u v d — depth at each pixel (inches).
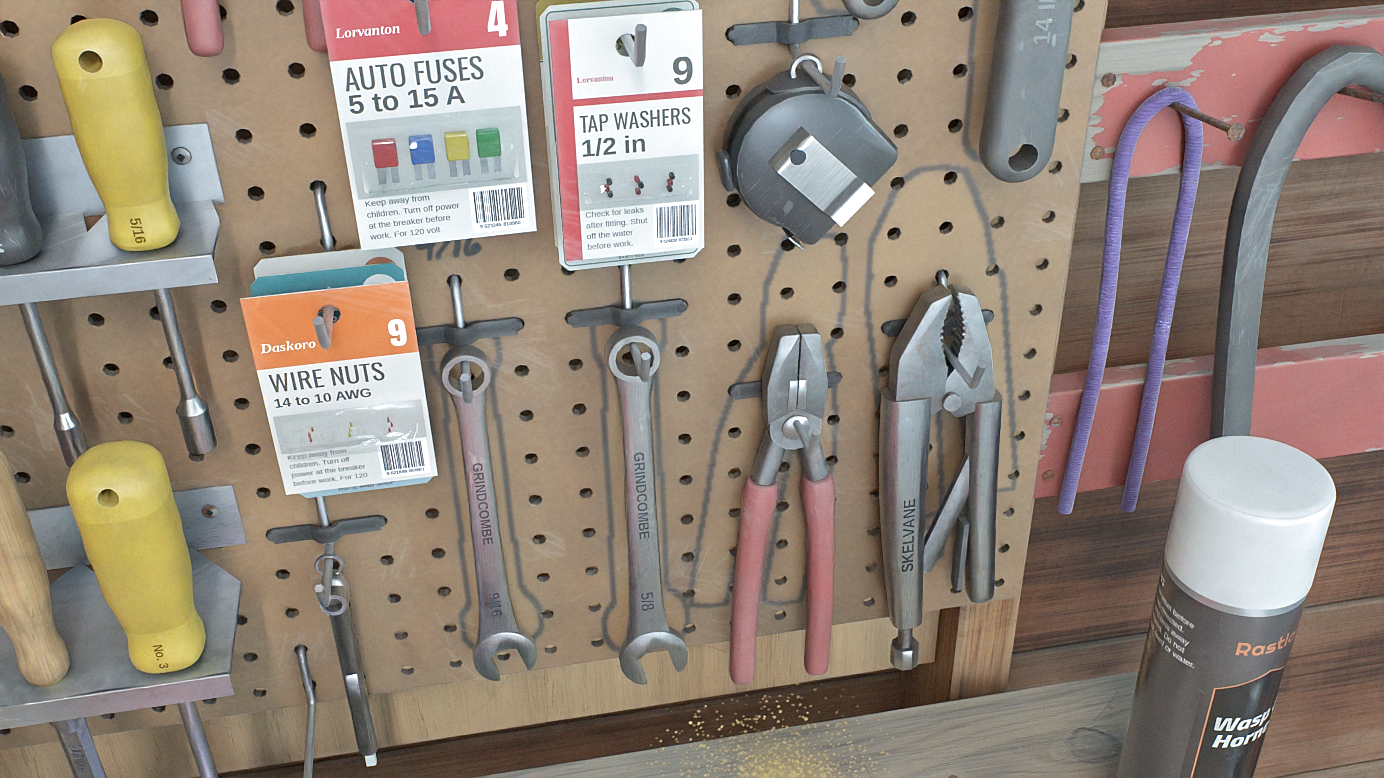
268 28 20.99
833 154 22.31
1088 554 37.08
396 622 27.76
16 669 23.16
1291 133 24.88
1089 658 39.40
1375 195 32.50
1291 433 30.17
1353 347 29.56
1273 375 29.16
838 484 27.99
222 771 32.25
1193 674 25.29
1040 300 26.46
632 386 24.91
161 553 21.50
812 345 25.09
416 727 32.66
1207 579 24.15
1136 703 27.16
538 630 28.59
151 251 20.72
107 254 20.67
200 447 22.80
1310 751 43.78
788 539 28.53
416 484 26.03
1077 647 39.13
